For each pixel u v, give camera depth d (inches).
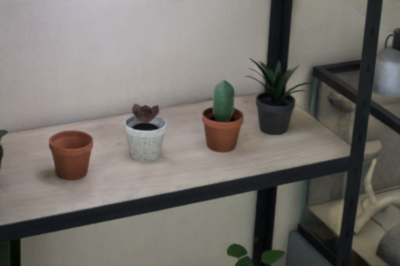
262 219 89.71
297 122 77.47
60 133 67.74
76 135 68.16
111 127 75.22
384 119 75.33
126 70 76.48
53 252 80.74
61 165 66.17
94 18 73.21
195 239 87.31
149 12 75.18
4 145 71.48
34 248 79.68
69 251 81.46
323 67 84.36
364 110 70.67
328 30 84.06
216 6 77.76
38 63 72.65
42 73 73.17
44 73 73.25
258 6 79.62
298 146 73.31
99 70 75.35
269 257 81.24
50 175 67.34
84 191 65.39
